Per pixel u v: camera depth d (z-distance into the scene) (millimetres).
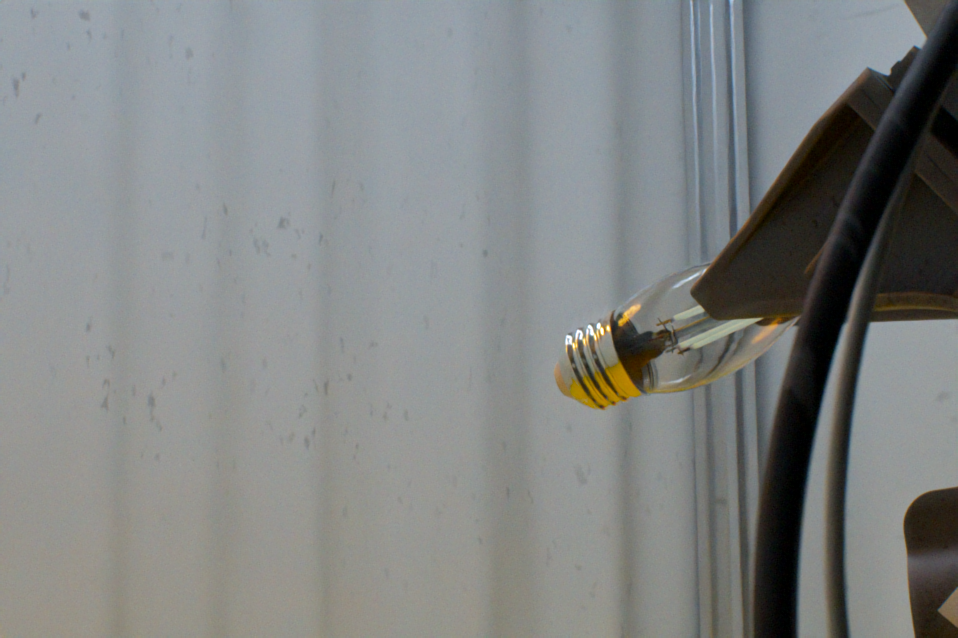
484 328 1582
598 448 1636
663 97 1707
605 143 1666
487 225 1594
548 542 1625
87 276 1411
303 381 1504
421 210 1575
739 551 1651
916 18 724
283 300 1507
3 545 1381
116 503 1414
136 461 1440
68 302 1407
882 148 383
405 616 1539
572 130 1660
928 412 1580
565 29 1668
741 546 1662
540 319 1640
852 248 373
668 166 1702
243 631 1476
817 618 1659
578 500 1630
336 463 1526
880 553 1599
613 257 1660
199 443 1455
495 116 1610
